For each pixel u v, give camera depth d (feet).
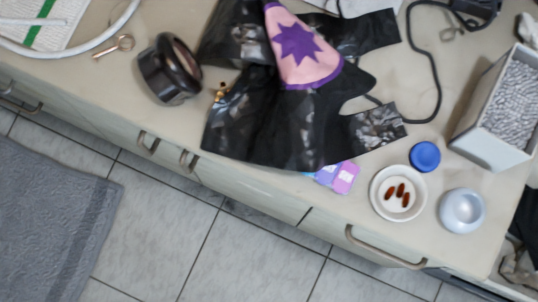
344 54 3.434
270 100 3.210
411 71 3.476
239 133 3.314
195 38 3.483
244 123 3.317
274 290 6.122
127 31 3.483
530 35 3.398
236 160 3.387
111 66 3.452
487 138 2.976
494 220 3.361
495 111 3.073
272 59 3.132
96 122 4.889
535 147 2.925
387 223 3.350
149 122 3.409
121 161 6.284
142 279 6.115
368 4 3.506
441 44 3.503
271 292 6.118
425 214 3.360
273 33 3.065
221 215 6.221
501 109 3.103
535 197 5.235
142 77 3.446
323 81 3.005
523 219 5.094
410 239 3.339
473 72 3.482
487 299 5.990
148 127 3.414
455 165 3.403
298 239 6.199
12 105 5.285
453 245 3.338
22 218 6.151
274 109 3.140
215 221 6.212
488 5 3.389
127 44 3.472
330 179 3.295
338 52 3.436
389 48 3.494
